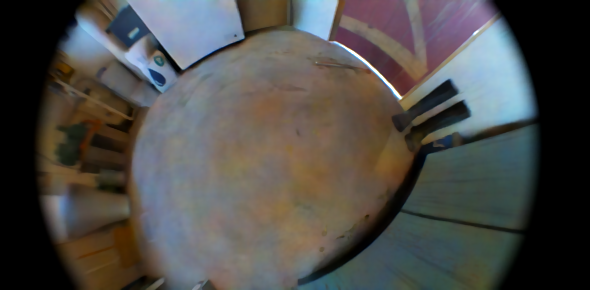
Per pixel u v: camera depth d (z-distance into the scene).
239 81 0.429
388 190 0.293
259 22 0.700
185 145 0.339
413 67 0.228
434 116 0.199
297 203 0.293
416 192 0.172
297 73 0.441
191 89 0.444
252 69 0.457
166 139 0.348
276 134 0.349
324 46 0.580
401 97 0.429
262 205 0.290
